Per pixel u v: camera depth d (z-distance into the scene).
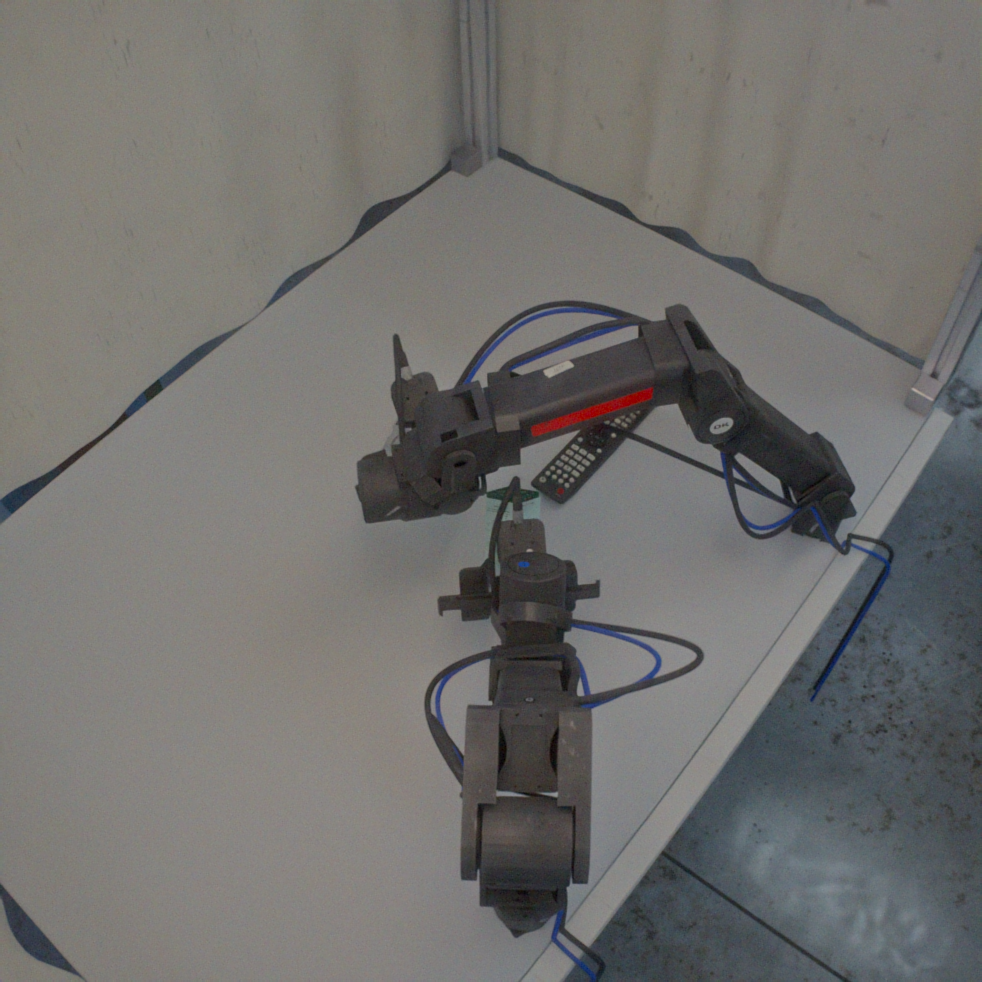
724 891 1.770
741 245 1.499
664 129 1.420
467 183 1.635
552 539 1.229
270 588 1.196
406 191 1.620
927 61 1.087
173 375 2.127
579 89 1.475
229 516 1.258
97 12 1.001
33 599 1.191
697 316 1.445
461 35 1.479
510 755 0.674
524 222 1.573
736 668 1.122
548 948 0.953
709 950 1.709
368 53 1.390
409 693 1.114
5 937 0.915
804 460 1.061
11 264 1.084
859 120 1.208
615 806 1.034
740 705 1.099
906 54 1.103
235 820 1.031
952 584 2.132
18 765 1.066
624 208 2.882
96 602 1.188
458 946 0.953
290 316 1.462
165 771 1.063
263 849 1.012
